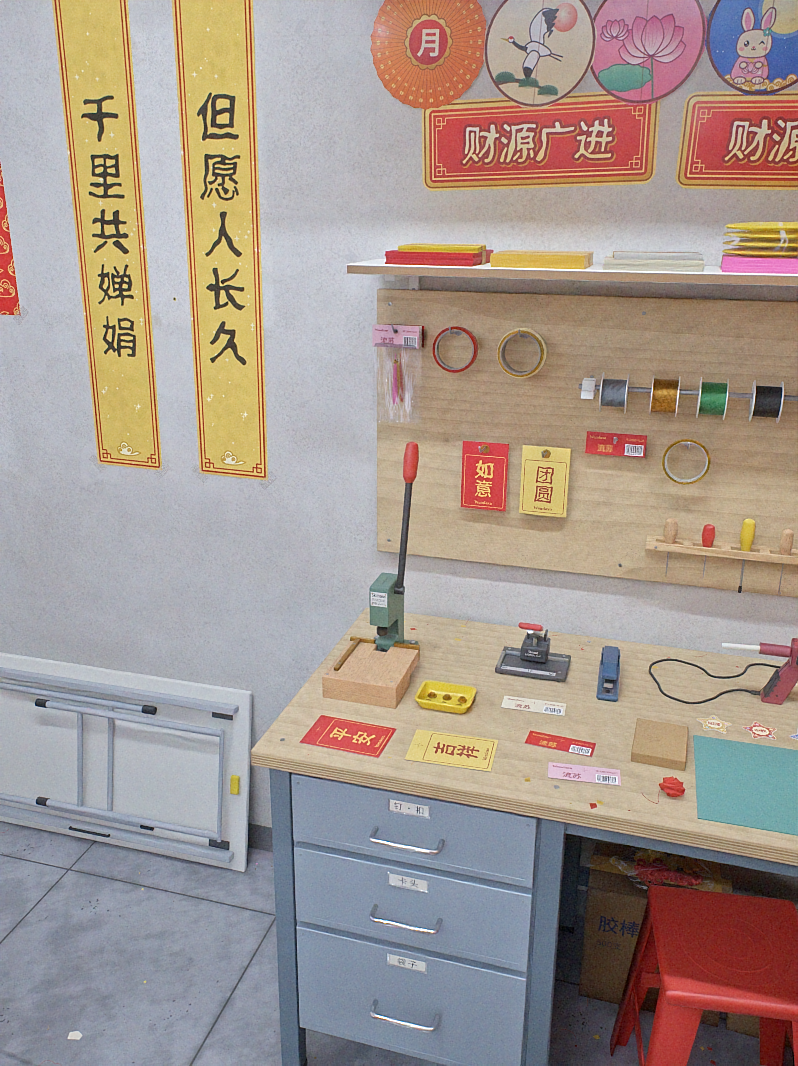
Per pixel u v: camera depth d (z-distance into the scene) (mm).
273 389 2109
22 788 2626
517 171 1814
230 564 2293
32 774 2609
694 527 1916
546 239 1840
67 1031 2002
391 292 1937
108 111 2008
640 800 1497
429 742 1648
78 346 2216
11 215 2155
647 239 1789
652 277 1606
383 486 2083
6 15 2006
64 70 2007
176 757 2471
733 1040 1995
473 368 1940
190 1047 1965
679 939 1658
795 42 1620
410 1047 1768
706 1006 1543
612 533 1969
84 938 2250
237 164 1966
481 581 2116
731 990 1554
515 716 1738
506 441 1970
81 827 2554
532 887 1594
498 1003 1674
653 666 1932
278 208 1972
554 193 1809
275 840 1709
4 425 2349
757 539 1888
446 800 1575
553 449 1927
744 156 1697
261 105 1914
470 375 1946
